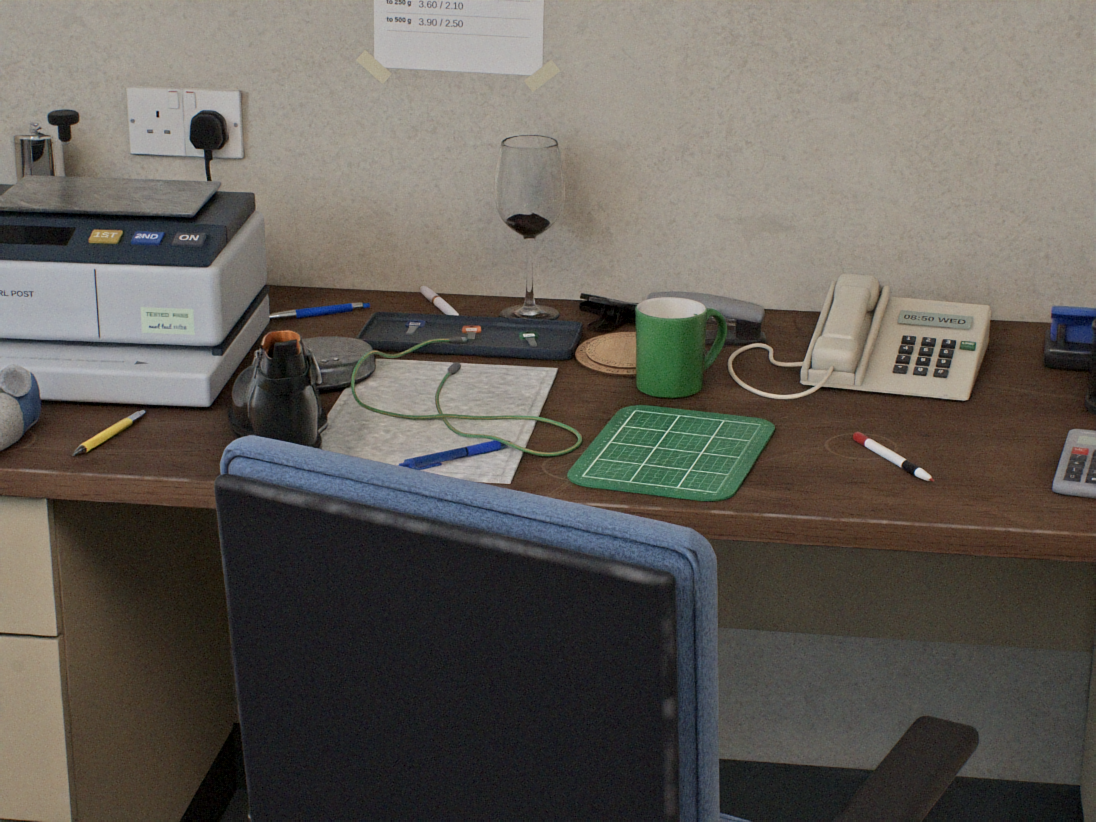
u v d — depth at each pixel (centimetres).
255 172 297.4
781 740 314.6
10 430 246.3
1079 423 256.1
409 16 287.4
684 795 176.7
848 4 279.2
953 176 284.6
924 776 197.7
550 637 173.7
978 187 284.6
